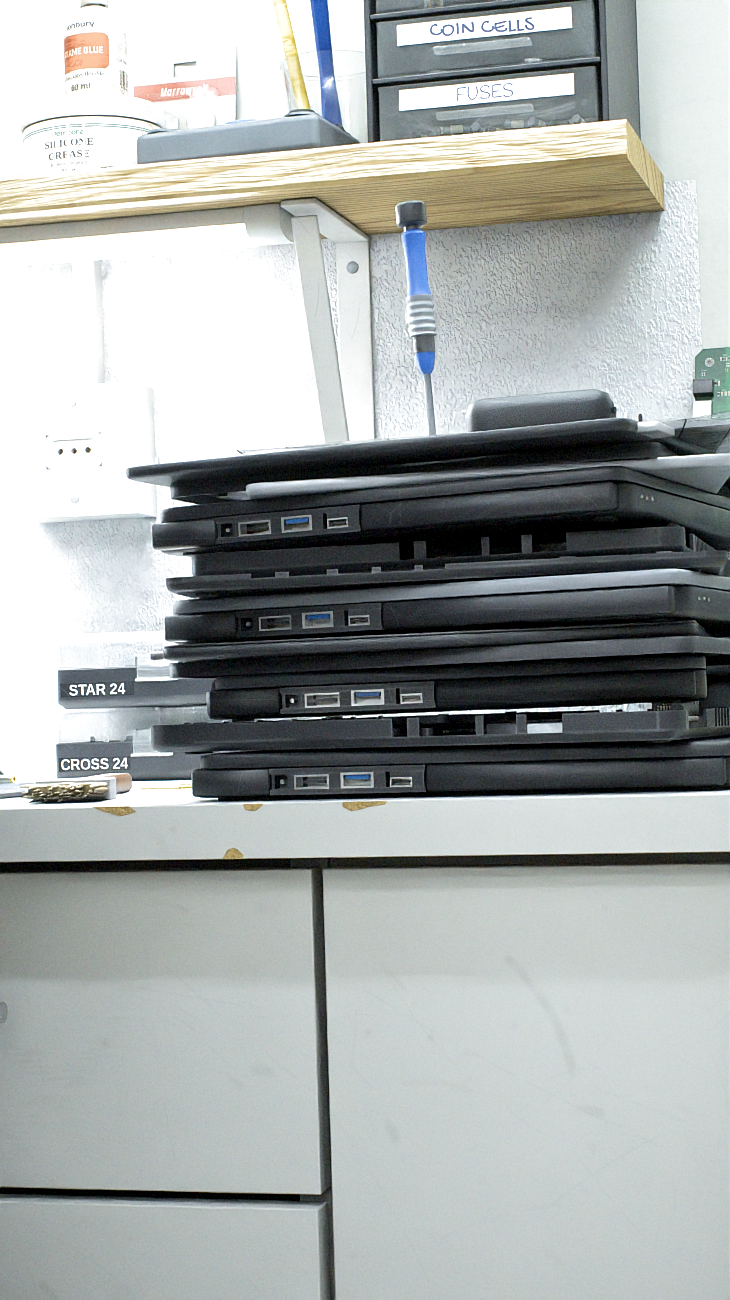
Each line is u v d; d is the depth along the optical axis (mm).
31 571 1583
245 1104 1080
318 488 1072
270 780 1077
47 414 1542
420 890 1061
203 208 1432
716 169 1473
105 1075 1098
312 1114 1072
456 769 1056
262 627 1085
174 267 1561
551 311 1496
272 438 1542
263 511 1090
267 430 1543
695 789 1049
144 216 1445
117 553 1568
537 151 1346
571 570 1043
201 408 1555
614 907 1039
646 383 1481
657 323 1480
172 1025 1090
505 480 1047
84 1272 1092
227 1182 1082
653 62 1485
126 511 1526
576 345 1492
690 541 1120
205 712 1550
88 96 1459
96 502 1532
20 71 1594
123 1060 1096
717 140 1473
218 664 1100
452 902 1057
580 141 1340
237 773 1079
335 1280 1068
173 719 1555
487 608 1046
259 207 1425
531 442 1041
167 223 1441
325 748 1068
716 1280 1024
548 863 1062
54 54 1588
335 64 1538
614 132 1334
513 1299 1047
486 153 1353
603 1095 1038
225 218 1432
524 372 1500
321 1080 1078
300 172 1381
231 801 1085
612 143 1335
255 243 1445
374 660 1073
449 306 1513
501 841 1032
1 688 1587
